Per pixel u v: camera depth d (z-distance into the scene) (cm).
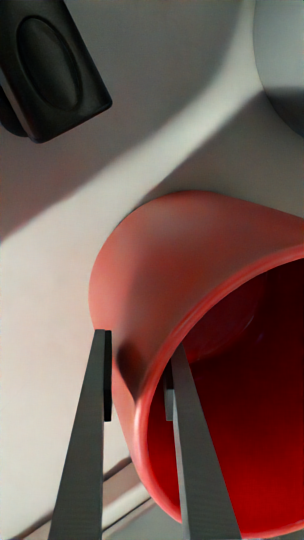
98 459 19.1
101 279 28.9
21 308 30.7
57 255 30.4
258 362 32.7
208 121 30.6
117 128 29.3
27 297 30.6
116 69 28.5
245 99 30.8
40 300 30.8
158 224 27.7
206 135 30.8
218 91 30.2
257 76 30.6
